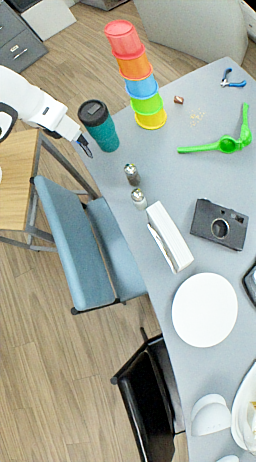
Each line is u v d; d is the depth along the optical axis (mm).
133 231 594
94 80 1424
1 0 1152
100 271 724
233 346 391
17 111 453
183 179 510
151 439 436
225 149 418
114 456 1099
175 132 518
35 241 1637
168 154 535
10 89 407
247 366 352
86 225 787
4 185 845
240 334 383
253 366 332
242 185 398
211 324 429
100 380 1260
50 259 1556
